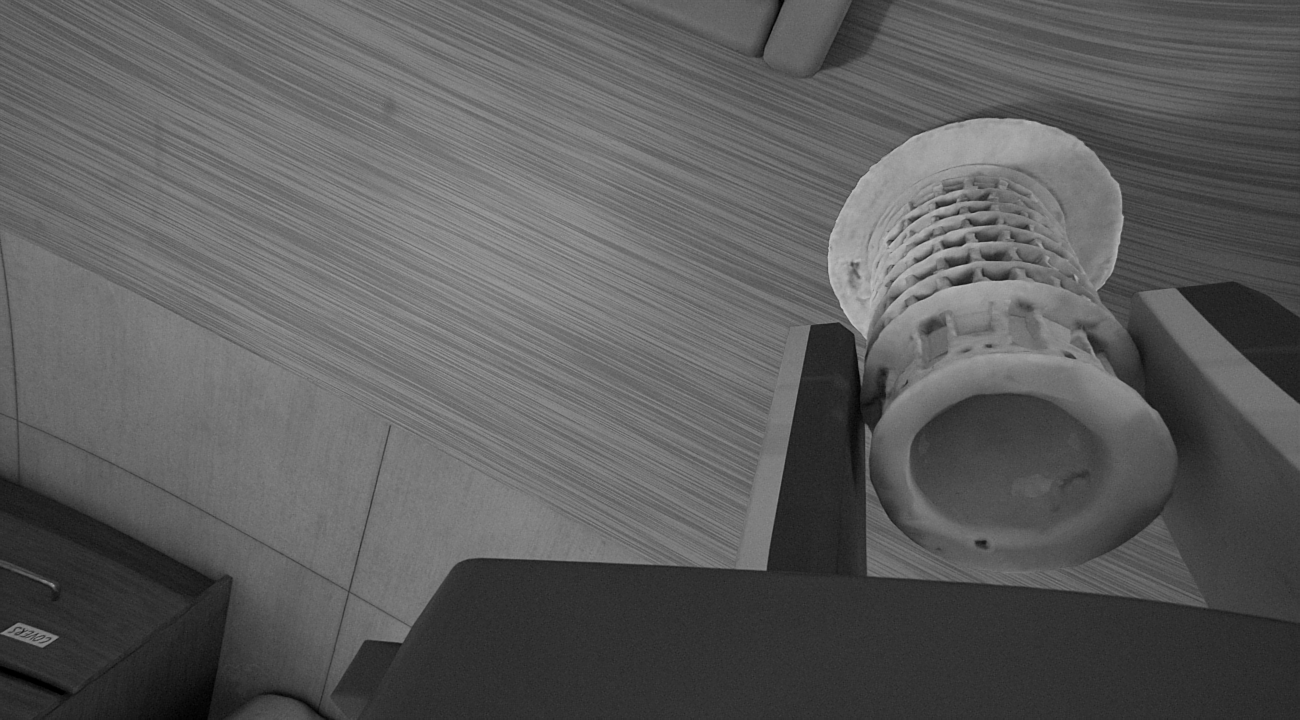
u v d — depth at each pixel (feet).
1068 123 0.502
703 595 0.172
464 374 0.750
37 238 0.875
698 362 0.655
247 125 0.722
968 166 0.491
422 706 0.171
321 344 0.799
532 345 0.708
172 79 0.730
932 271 0.365
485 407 0.757
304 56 0.673
